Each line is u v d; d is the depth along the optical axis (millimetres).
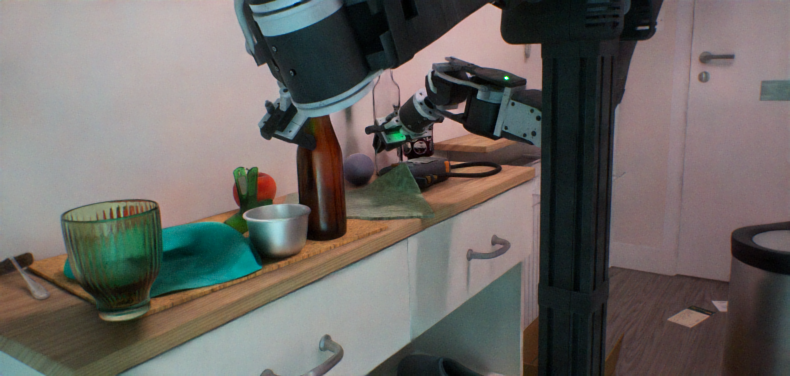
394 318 840
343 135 1199
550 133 641
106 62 783
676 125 2721
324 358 719
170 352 537
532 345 1858
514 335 1308
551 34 573
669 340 2226
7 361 550
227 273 636
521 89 854
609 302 2585
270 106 651
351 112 1213
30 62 707
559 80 623
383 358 826
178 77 874
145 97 833
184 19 873
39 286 629
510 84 827
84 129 767
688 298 2596
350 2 375
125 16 798
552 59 625
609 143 652
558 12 564
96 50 770
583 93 619
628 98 2833
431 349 1449
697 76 2649
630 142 2868
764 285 1368
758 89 2528
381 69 398
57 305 591
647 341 2225
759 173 2587
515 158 1929
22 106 704
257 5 358
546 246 670
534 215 1860
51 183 739
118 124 804
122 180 816
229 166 967
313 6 356
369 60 396
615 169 2920
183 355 549
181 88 880
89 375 471
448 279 963
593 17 589
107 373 484
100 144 786
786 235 1460
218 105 938
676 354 2122
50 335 524
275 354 648
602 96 617
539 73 2033
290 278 651
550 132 641
